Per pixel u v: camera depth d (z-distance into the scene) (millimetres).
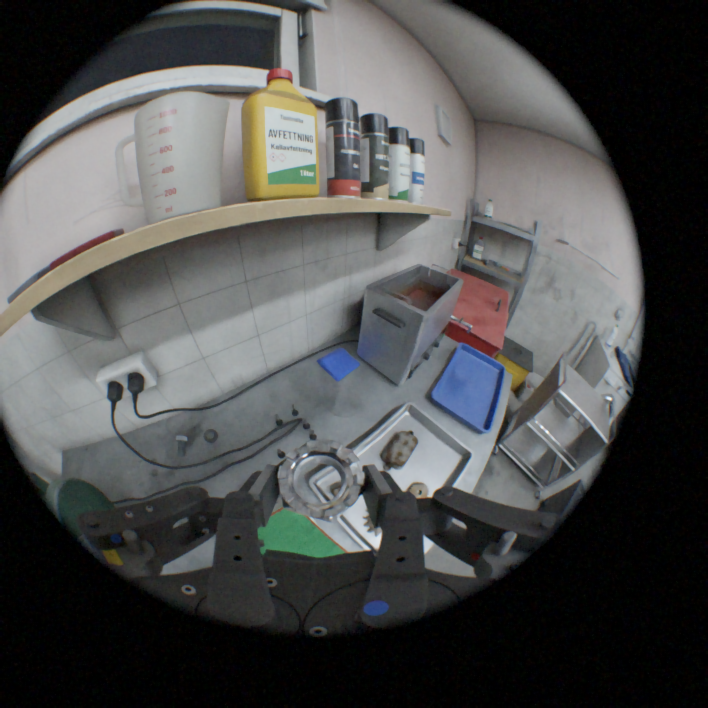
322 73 247
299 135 209
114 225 195
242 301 413
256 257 391
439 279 574
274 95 158
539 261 917
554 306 849
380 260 666
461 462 259
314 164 247
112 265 216
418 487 237
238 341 447
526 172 711
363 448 343
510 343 1254
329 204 210
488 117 676
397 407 430
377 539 164
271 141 192
